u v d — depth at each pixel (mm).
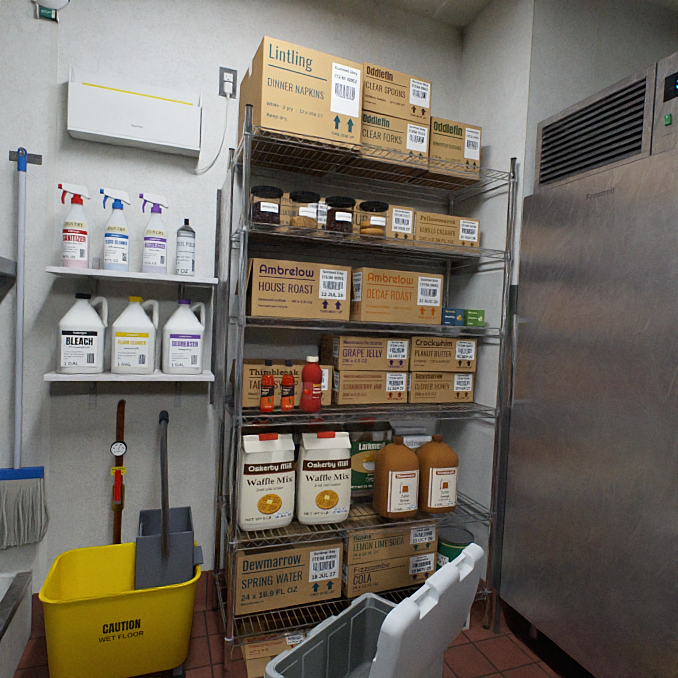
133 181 1782
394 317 1813
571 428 1544
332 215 1642
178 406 1868
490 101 2024
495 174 1853
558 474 1588
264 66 1525
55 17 1658
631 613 1330
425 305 1867
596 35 1907
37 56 1658
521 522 1743
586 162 1584
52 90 1677
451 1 2043
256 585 1683
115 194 1634
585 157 1583
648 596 1285
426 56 2173
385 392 1877
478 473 2025
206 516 1938
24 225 1629
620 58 1957
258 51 1580
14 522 1643
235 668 1618
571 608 1522
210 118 1865
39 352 1706
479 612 1976
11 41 1630
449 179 1952
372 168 1858
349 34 2042
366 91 1727
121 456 1754
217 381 1794
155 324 1714
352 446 1967
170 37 1801
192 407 1897
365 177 1958
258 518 1616
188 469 1904
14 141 1648
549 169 1740
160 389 1852
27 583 1649
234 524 1522
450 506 1845
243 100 1778
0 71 1624
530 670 1672
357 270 1795
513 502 1786
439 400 1958
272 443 1656
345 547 1821
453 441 2205
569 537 1538
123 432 1756
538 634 1821
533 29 1801
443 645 1292
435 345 1930
